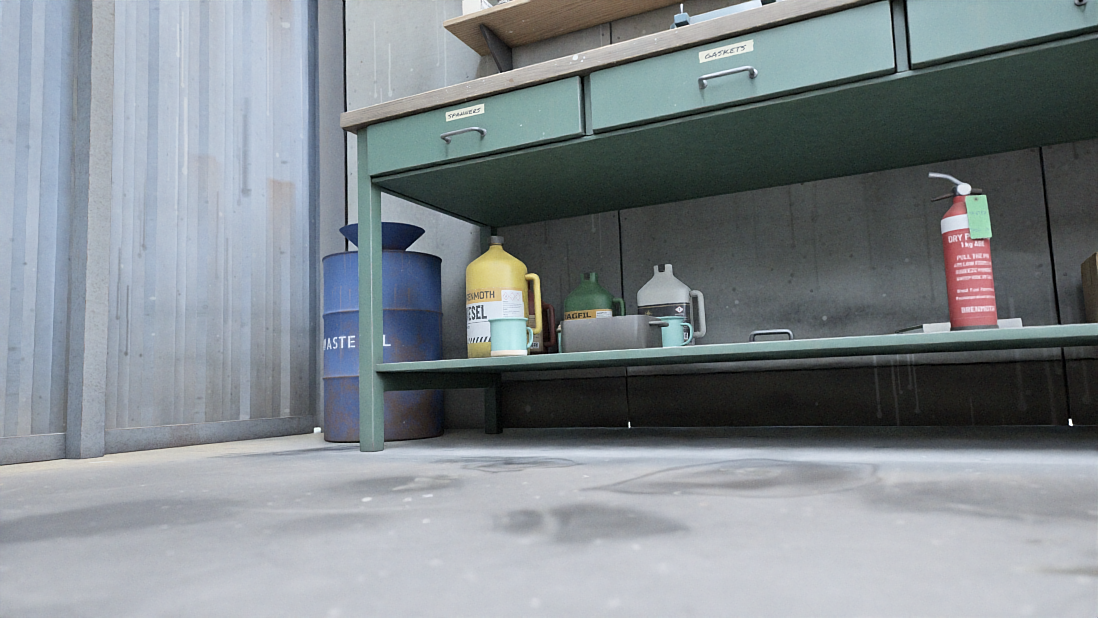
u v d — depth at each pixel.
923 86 1.383
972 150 1.792
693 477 1.114
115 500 1.103
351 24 2.902
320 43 2.988
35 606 0.540
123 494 1.170
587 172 1.850
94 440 1.994
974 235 1.398
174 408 2.387
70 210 2.137
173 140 2.461
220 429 2.435
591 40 2.423
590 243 2.367
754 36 1.445
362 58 2.863
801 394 2.044
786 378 2.065
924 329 1.604
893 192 1.981
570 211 2.256
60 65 2.146
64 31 2.167
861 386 1.978
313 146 3.066
